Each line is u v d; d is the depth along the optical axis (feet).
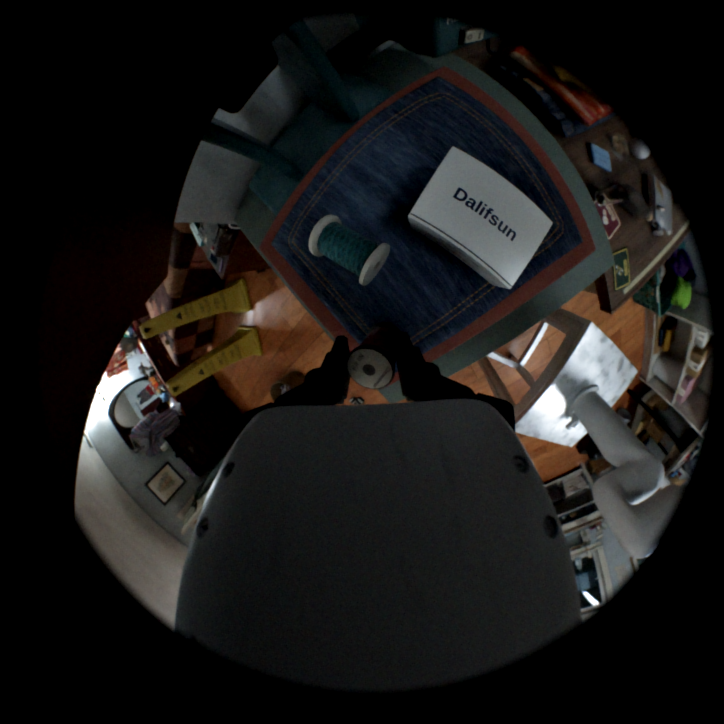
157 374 4.763
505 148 0.172
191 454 4.808
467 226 0.237
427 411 0.172
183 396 5.520
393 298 0.432
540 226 0.188
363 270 0.315
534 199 0.212
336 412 0.180
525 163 0.173
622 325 1.667
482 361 2.305
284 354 4.806
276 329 4.454
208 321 4.693
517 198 0.180
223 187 0.513
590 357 0.759
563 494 3.984
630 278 0.315
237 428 7.395
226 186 0.522
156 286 0.166
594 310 1.952
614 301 0.431
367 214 0.347
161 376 4.711
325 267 0.435
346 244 0.308
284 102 0.267
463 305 0.388
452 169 0.191
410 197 0.305
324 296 0.476
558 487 4.409
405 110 0.179
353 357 0.352
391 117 0.197
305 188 0.340
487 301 0.364
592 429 0.676
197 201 0.454
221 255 1.600
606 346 0.664
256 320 4.529
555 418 1.076
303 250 0.425
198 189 0.403
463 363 0.796
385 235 0.363
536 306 0.568
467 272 0.351
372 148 0.255
